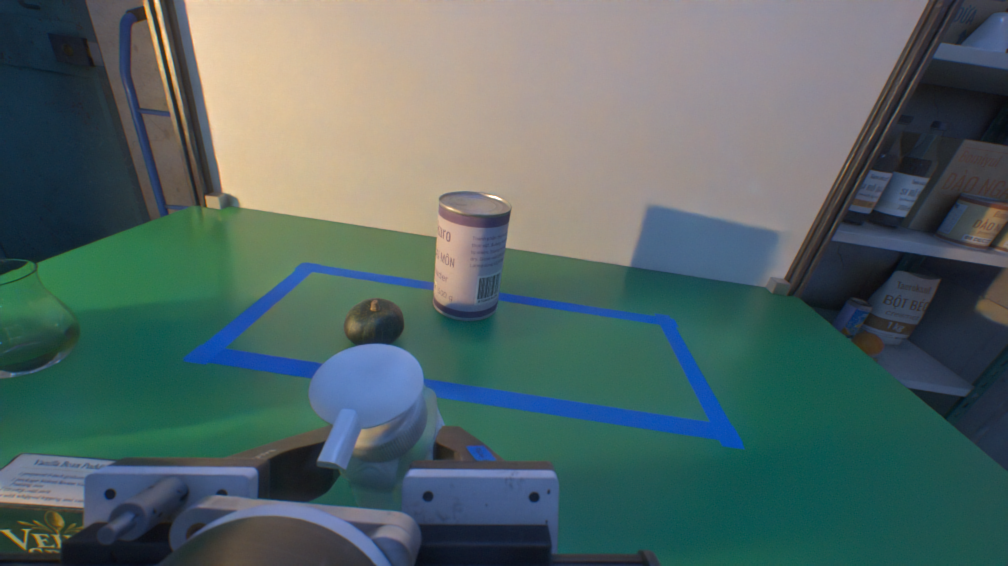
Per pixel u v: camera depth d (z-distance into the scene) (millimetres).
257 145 777
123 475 105
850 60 651
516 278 722
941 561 348
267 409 393
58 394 375
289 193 818
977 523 389
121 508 92
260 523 77
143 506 93
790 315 742
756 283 844
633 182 764
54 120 1453
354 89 720
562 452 396
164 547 97
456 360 498
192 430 361
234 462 112
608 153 742
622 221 800
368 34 678
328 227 810
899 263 1446
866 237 969
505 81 698
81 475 228
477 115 726
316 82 718
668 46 659
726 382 533
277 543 72
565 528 328
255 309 533
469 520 107
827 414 503
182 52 705
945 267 1342
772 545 340
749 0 624
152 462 111
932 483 426
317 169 792
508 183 780
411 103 724
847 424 492
